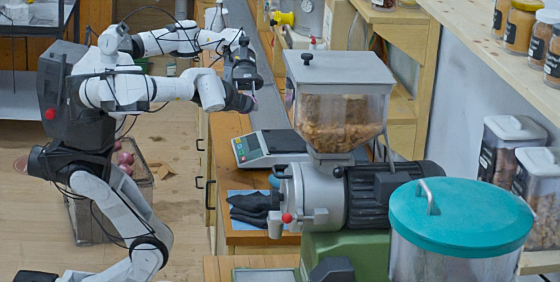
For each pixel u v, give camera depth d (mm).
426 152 2475
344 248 1875
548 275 1639
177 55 2882
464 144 2165
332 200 1860
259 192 2660
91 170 2553
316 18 3146
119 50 2663
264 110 3387
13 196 3897
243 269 2050
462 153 2177
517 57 1552
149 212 2708
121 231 2620
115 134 2520
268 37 4441
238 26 4538
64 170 2551
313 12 3144
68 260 3415
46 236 3581
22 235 3553
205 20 4216
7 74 4959
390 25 2319
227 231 2399
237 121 3253
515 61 1525
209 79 2279
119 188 2596
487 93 2027
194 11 5426
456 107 2239
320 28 3154
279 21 3198
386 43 2971
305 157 2847
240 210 2508
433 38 2360
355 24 2832
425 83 2392
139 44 2756
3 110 4399
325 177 1882
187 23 2870
